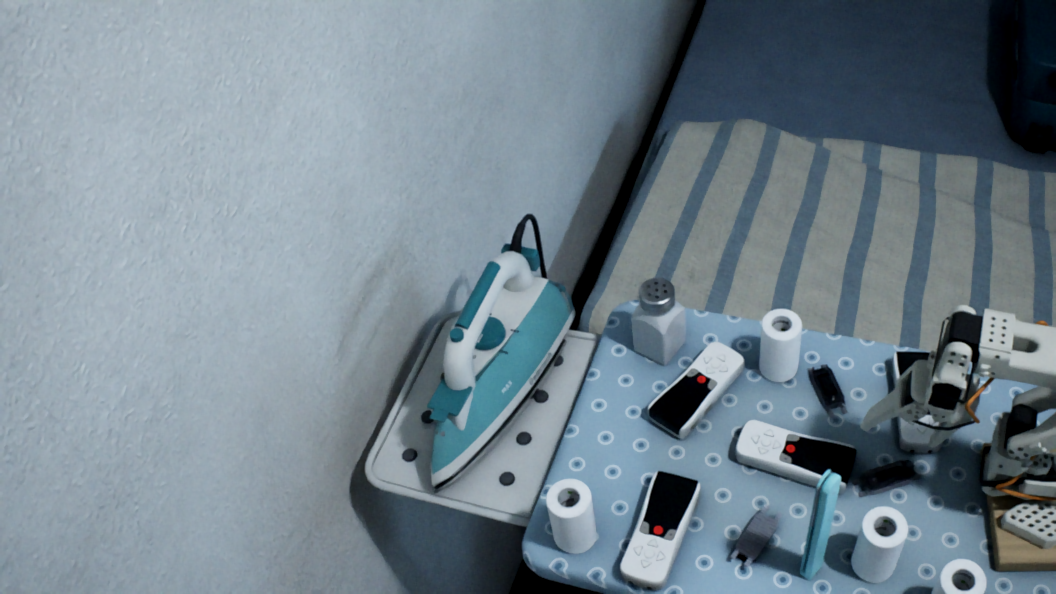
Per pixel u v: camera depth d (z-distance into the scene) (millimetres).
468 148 1348
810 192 1776
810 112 2085
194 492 883
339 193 1049
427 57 1187
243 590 984
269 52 885
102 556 770
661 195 1827
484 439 1105
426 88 1199
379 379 1208
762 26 2324
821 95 2118
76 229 695
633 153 2205
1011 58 2070
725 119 2112
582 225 1917
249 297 923
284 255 968
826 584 926
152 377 805
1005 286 1560
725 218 1763
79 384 722
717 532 985
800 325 1050
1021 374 771
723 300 1636
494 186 1459
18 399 663
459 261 1382
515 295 1162
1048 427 802
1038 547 888
